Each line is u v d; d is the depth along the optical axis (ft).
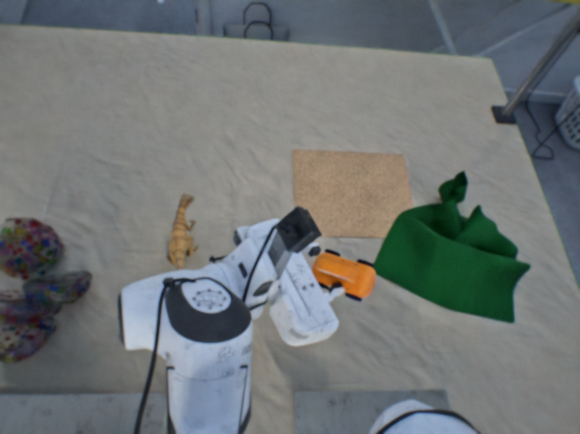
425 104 3.824
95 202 2.971
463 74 4.092
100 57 3.669
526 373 2.708
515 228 3.260
